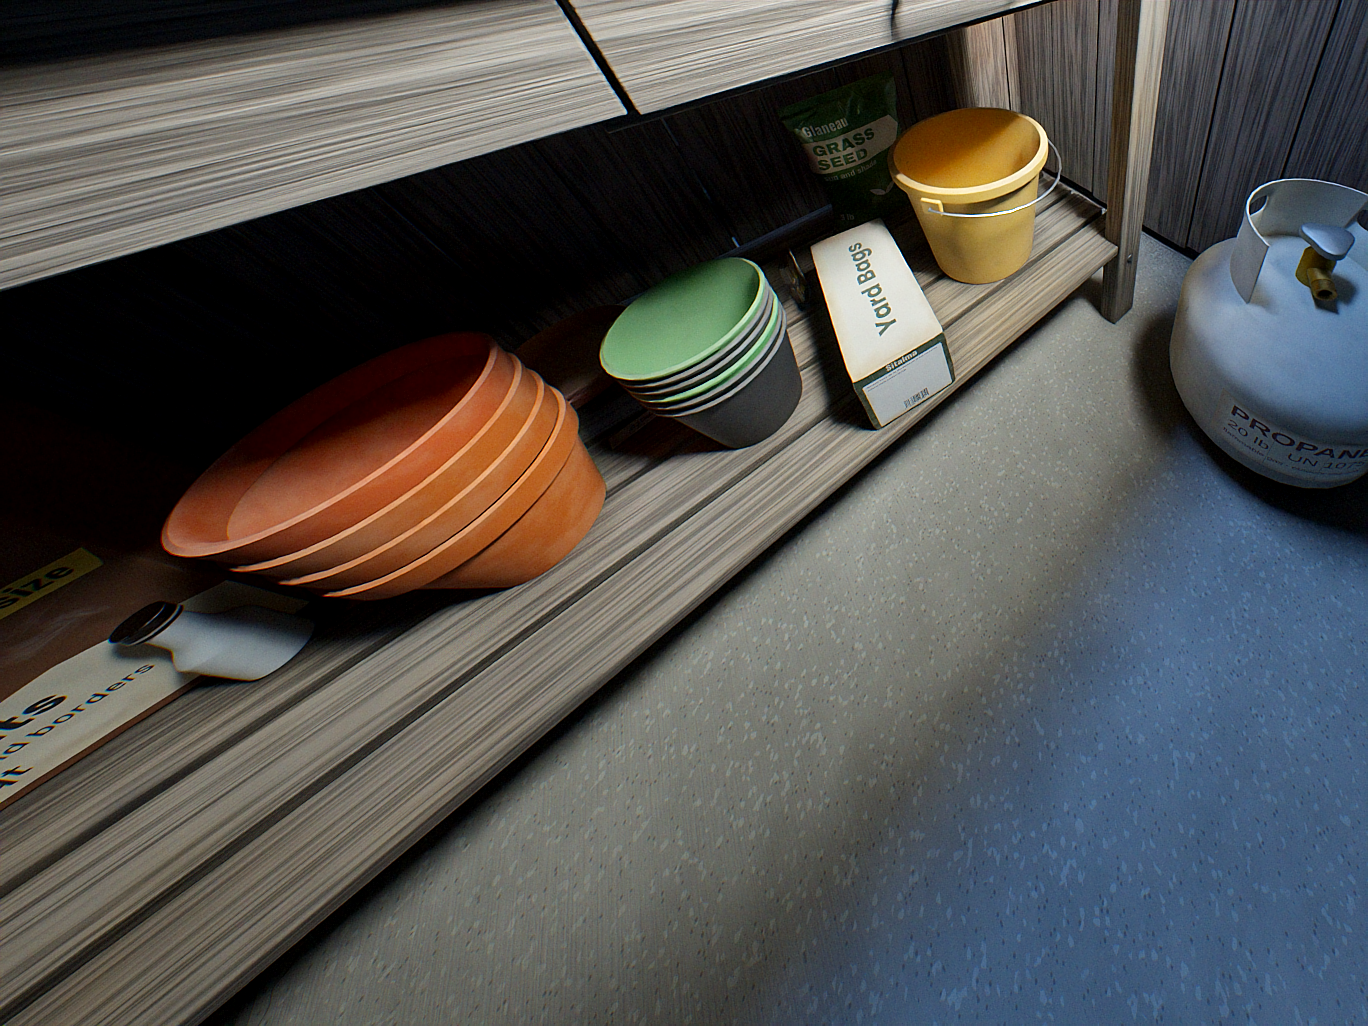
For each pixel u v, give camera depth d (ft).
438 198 1.961
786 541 2.055
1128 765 1.486
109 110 0.498
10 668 1.047
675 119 2.438
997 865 1.349
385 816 1.068
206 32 0.519
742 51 0.887
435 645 1.314
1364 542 1.930
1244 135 2.596
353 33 0.585
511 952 1.281
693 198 2.656
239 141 0.559
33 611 1.046
